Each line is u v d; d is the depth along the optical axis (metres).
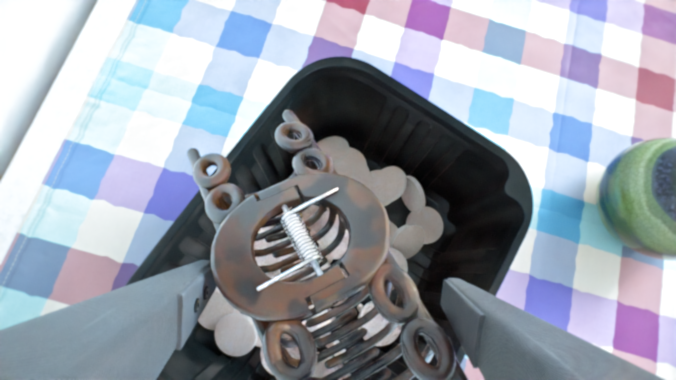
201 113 0.286
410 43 0.318
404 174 0.265
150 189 0.270
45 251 0.254
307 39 0.310
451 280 0.121
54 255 0.254
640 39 0.343
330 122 0.274
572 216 0.296
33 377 0.052
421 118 0.227
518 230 0.209
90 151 0.272
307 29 0.312
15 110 0.284
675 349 0.280
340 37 0.313
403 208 0.283
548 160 0.305
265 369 0.249
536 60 0.326
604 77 0.329
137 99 0.284
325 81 0.230
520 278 0.281
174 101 0.287
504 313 0.095
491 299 0.105
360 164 0.276
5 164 0.289
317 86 0.231
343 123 0.275
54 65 0.307
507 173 0.217
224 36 0.303
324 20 0.315
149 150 0.276
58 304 0.247
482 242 0.234
